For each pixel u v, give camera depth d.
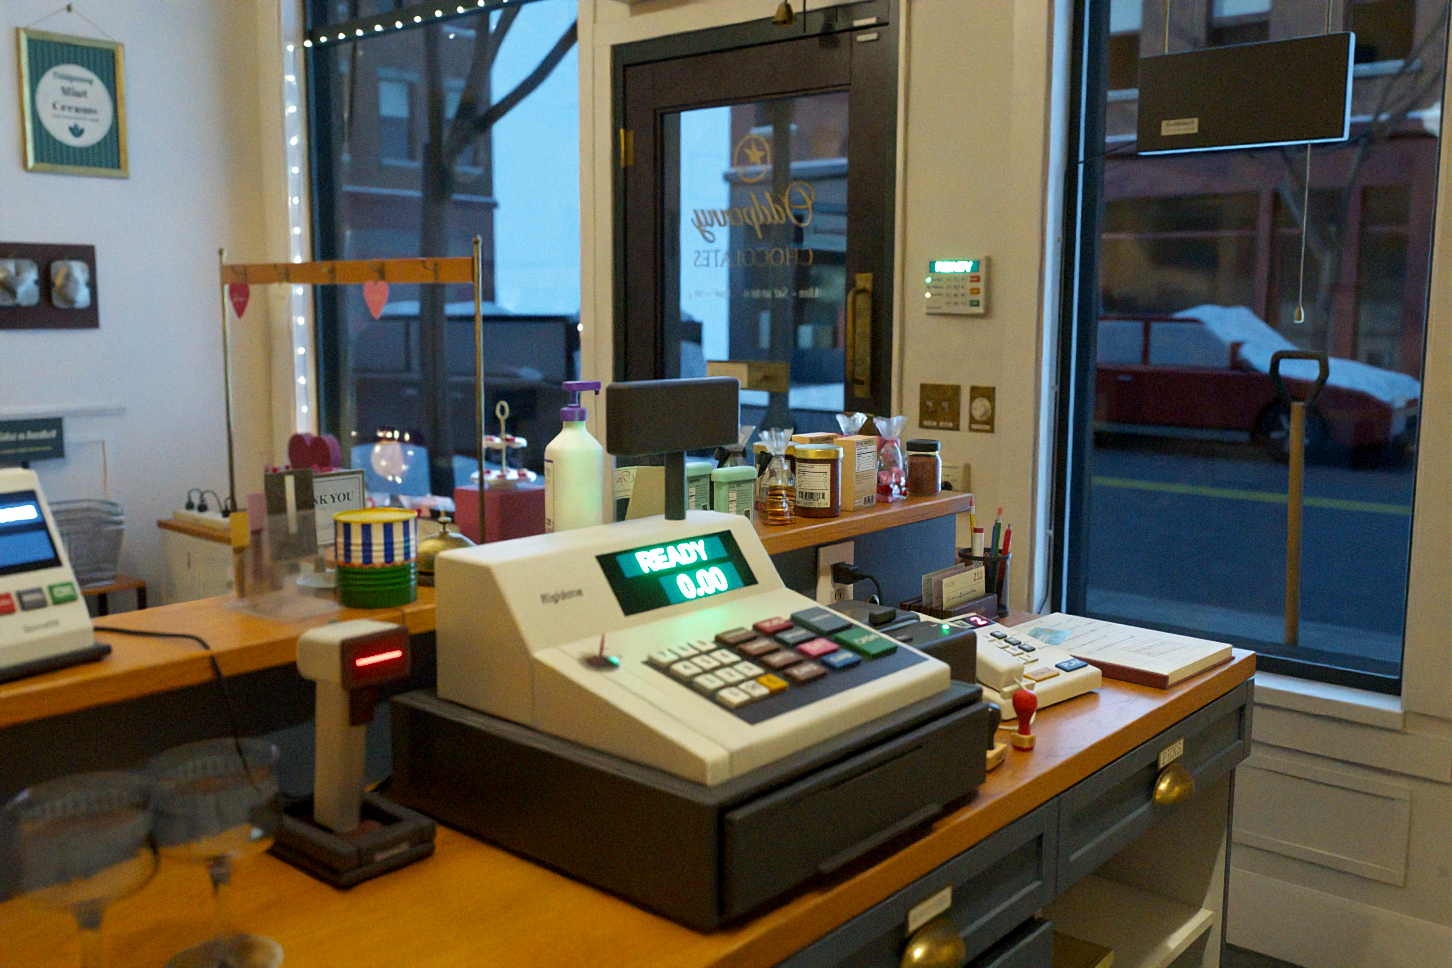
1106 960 1.696
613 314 3.989
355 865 1.079
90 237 4.725
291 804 1.178
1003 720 1.529
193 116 4.975
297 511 1.269
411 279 4.074
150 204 4.880
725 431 1.437
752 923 1.024
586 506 1.589
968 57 3.135
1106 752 1.477
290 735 1.238
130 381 4.881
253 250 5.207
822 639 1.271
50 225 4.618
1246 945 2.880
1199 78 2.820
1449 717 2.570
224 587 4.564
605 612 1.222
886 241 3.331
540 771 1.109
